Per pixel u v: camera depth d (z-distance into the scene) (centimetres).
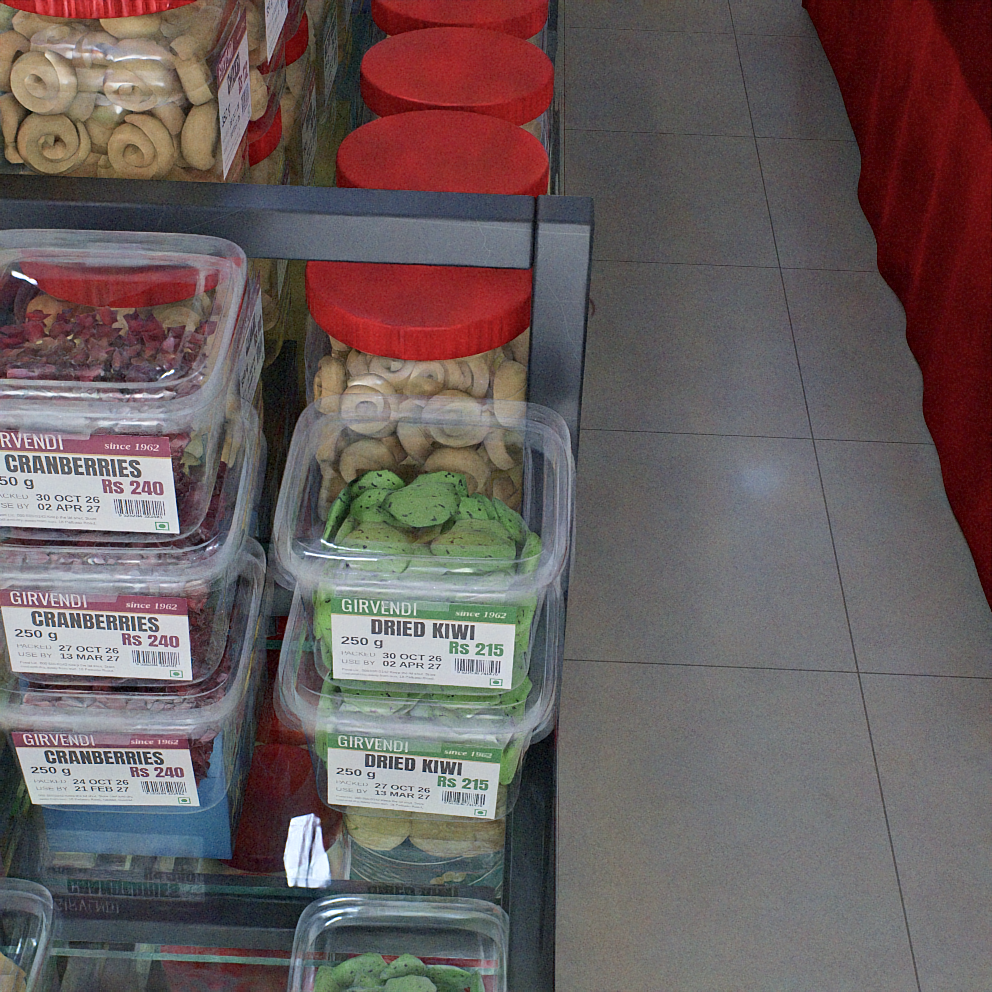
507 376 82.7
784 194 383.3
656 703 255.5
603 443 306.9
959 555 285.0
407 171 90.2
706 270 356.0
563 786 242.0
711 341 334.6
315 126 113.0
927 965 219.6
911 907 226.9
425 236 74.6
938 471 303.2
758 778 244.3
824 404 318.6
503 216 74.2
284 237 74.8
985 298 283.9
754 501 294.9
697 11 464.6
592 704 255.0
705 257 360.2
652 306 344.1
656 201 379.0
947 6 319.2
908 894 228.6
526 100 98.3
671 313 342.3
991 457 273.2
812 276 355.3
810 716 254.3
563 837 234.6
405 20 106.9
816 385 323.5
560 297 76.1
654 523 289.3
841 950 221.1
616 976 216.9
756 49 445.7
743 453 305.8
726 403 318.0
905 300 343.2
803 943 221.8
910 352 333.5
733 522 290.1
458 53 102.3
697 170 391.2
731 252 362.2
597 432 309.5
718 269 356.4
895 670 262.7
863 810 240.1
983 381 278.4
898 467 303.8
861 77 398.2
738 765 246.1
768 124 411.0
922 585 278.7
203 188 75.4
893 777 245.2
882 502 295.7
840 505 294.7
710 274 354.7
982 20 297.2
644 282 351.4
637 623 269.4
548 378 78.6
